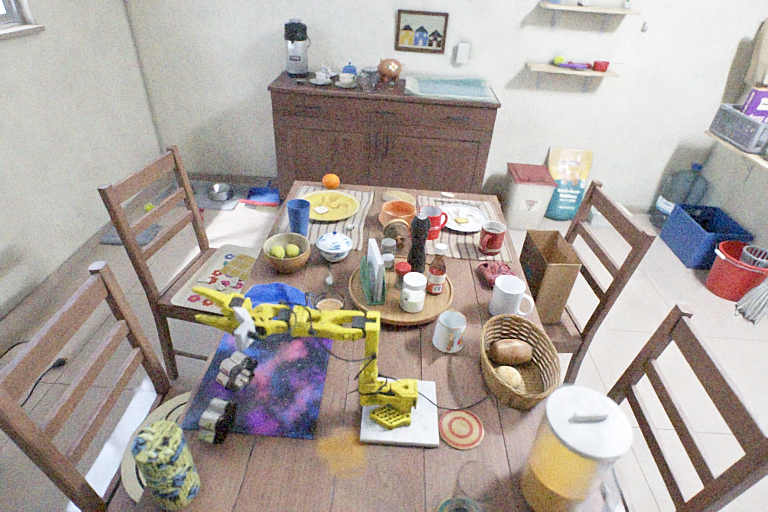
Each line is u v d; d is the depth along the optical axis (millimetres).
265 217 3048
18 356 827
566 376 1742
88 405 1764
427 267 1336
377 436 883
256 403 941
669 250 3030
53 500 1464
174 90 3060
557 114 3045
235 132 3220
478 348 1118
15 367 811
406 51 2853
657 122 3046
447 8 2700
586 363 2122
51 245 2306
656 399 1969
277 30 2812
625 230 1450
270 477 815
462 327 1059
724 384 894
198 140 3267
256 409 929
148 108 3116
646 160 3208
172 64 2960
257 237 2838
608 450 653
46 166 2233
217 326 803
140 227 1526
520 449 894
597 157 3212
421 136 2737
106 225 2734
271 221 3010
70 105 2366
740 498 1618
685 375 2097
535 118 3068
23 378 831
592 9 2525
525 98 2992
